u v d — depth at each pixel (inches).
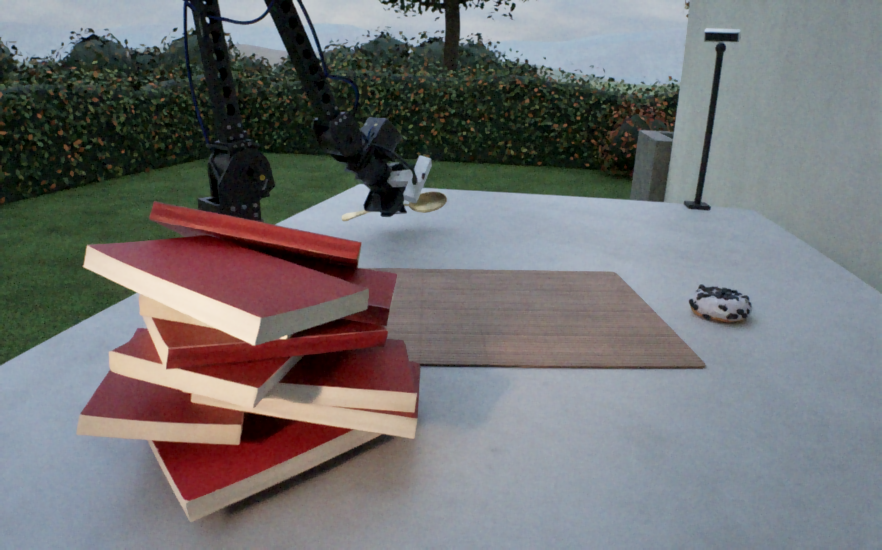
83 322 26.38
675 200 128.16
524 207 54.71
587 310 28.92
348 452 17.46
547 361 23.38
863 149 43.68
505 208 54.09
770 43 68.82
